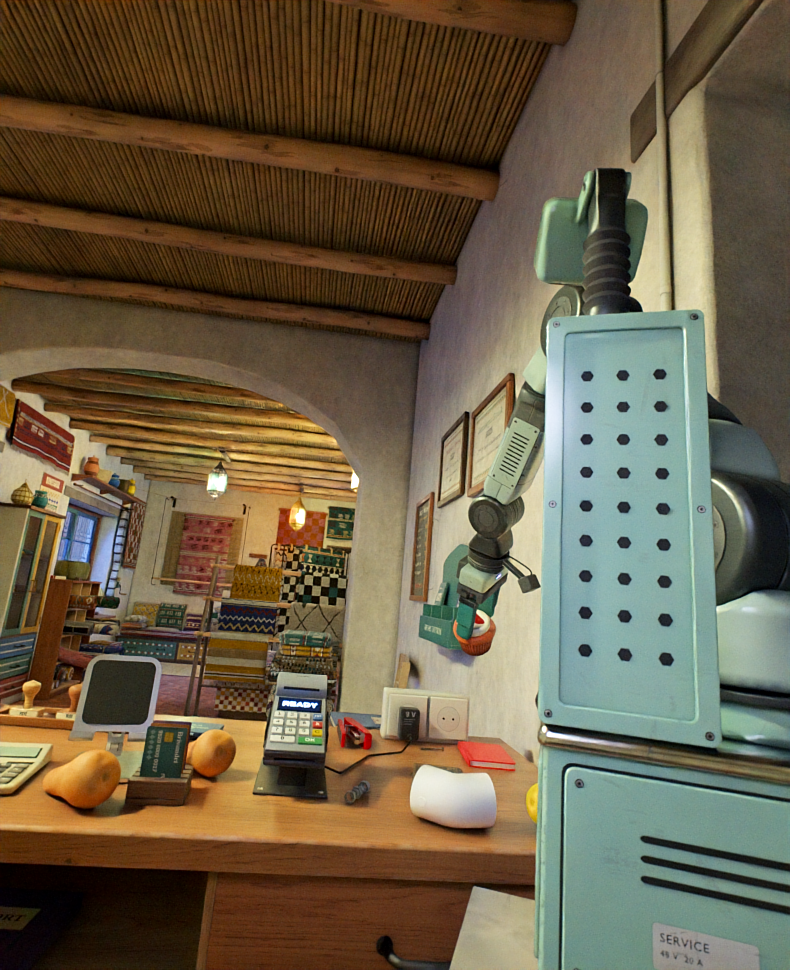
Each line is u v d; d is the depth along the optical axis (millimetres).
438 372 2987
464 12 1529
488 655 1671
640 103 1107
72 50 1876
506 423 1679
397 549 3465
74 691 1105
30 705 1104
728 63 902
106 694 856
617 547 393
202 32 1779
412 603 2984
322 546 9660
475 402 2153
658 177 993
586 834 357
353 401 3630
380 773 972
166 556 9354
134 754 927
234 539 9540
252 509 9695
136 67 1917
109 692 859
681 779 352
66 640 5704
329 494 9000
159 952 889
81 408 5798
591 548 397
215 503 9642
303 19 1705
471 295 2417
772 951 318
